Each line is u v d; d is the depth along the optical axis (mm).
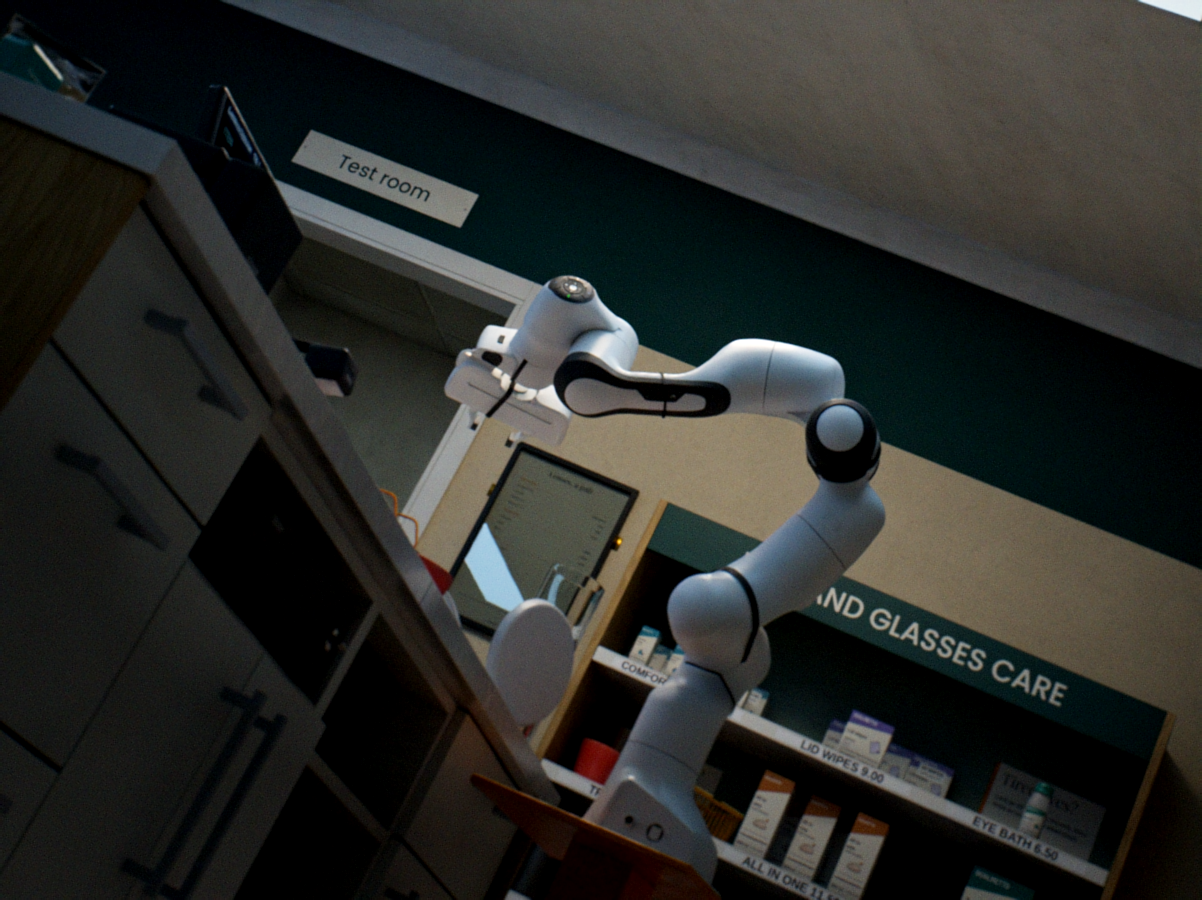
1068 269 5513
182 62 6124
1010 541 5274
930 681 5096
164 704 2271
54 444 1904
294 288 8346
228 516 2333
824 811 4799
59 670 2043
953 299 5609
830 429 3301
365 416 8114
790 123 5514
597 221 5787
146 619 2172
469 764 3302
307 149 5950
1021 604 5193
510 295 5681
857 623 4920
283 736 2595
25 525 1904
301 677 2599
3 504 1860
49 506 1930
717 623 3186
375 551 2627
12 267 1807
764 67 5334
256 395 2236
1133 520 5281
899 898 4855
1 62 2039
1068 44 4672
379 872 3109
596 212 5801
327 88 6051
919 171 5428
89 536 2013
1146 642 5129
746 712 4834
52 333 1793
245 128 2722
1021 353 5521
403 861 3162
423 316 7961
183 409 2101
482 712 3179
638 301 5661
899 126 5284
